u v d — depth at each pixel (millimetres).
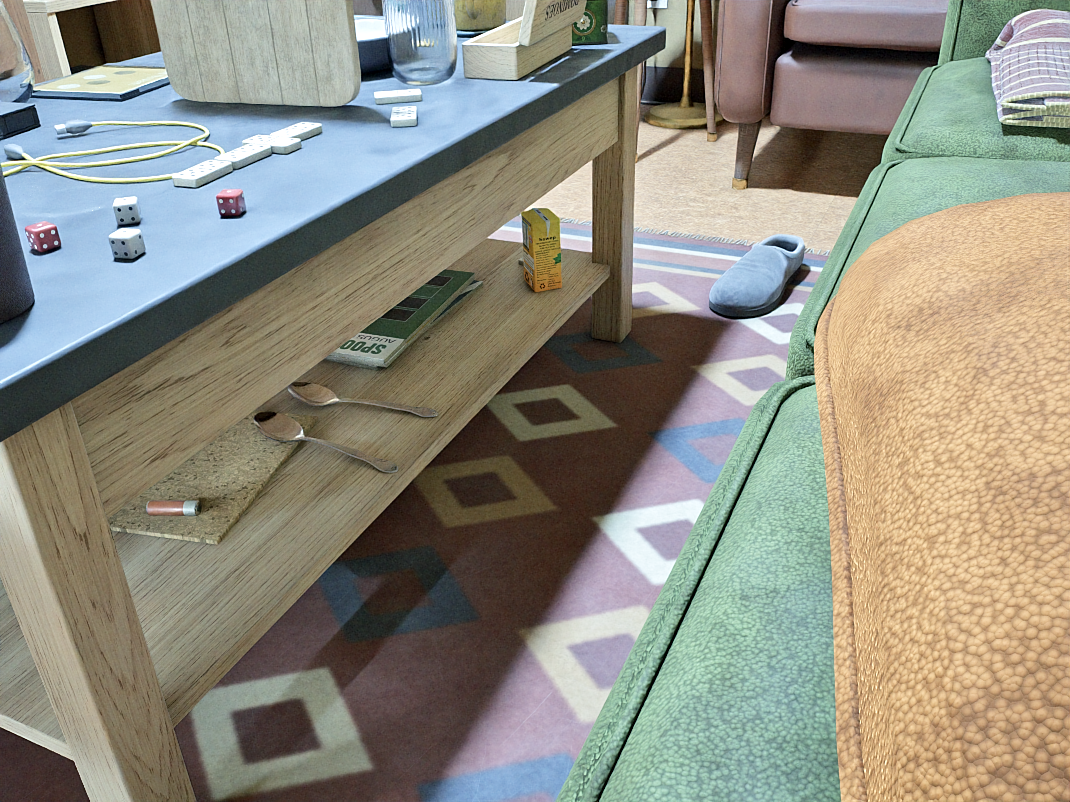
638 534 1077
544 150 1113
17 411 486
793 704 334
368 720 860
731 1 1888
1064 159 926
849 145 2396
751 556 419
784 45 1962
